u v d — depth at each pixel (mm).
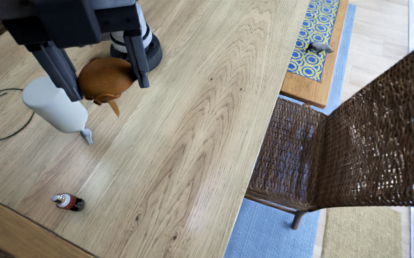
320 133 923
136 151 586
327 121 932
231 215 511
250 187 812
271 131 936
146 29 651
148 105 654
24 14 158
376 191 557
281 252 1113
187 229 497
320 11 1310
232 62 736
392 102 688
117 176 554
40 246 481
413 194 466
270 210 1207
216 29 812
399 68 657
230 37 792
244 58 744
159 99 665
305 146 896
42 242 484
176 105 655
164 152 585
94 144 595
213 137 606
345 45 1811
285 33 803
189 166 567
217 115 639
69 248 479
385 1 2099
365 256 1105
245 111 645
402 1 2100
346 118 875
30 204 522
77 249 478
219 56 748
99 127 620
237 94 674
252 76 707
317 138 911
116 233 493
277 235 1149
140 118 634
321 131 926
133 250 477
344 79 1648
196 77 705
